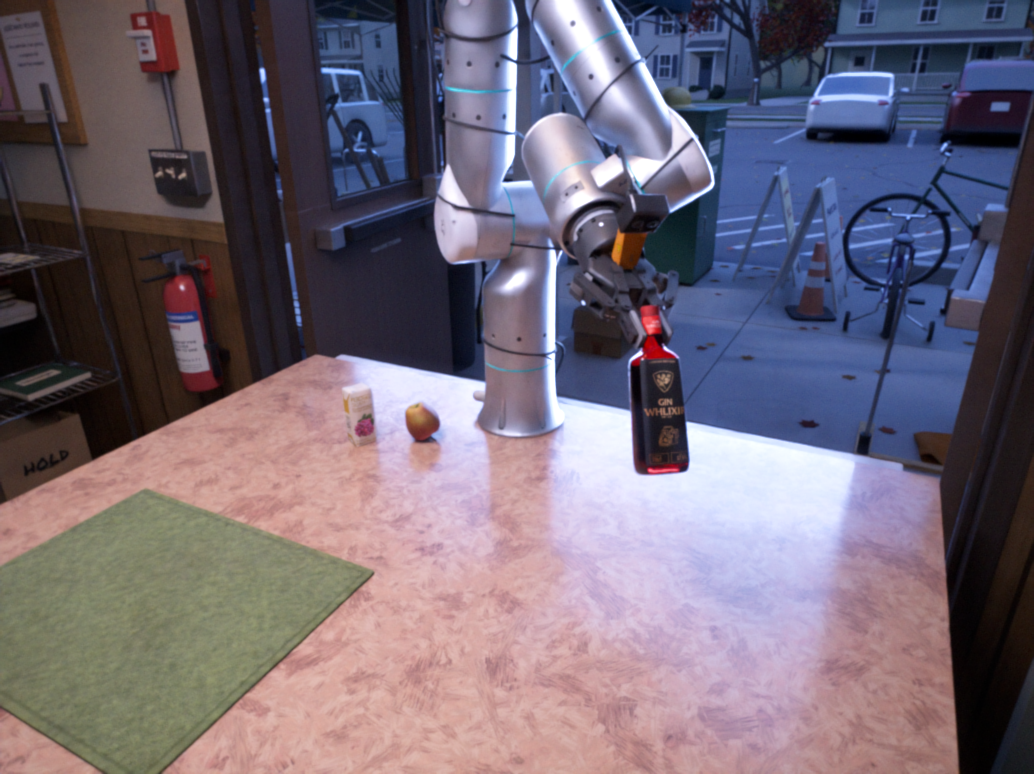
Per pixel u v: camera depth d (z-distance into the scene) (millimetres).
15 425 2214
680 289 5000
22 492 2123
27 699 711
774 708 693
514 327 1161
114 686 725
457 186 1059
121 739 666
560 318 4439
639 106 915
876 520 982
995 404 1153
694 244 4916
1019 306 1112
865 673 731
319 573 889
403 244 2431
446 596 853
